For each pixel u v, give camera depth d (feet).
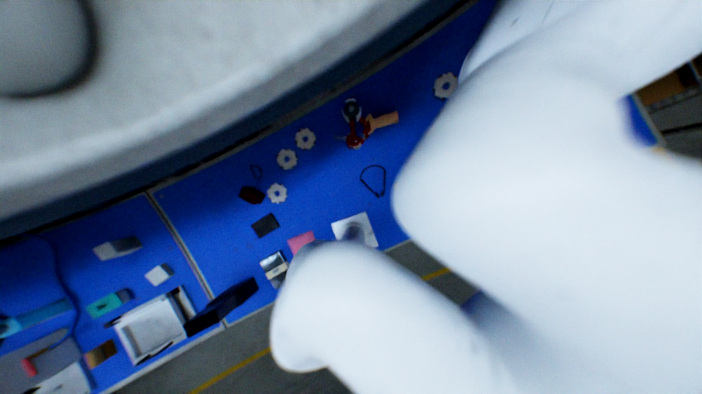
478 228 0.193
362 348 0.280
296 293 0.315
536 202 0.169
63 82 0.281
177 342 2.410
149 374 6.119
